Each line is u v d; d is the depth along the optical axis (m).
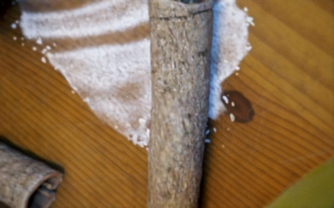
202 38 0.348
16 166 0.413
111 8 0.383
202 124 0.360
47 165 0.416
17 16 0.413
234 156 0.366
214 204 0.376
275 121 0.352
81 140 0.408
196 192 0.369
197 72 0.350
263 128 0.356
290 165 0.353
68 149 0.413
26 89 0.420
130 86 0.387
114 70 0.389
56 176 0.415
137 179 0.395
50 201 0.423
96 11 0.388
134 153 0.393
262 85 0.352
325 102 0.339
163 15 0.344
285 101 0.348
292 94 0.346
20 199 0.406
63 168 0.417
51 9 0.401
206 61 0.352
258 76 0.352
